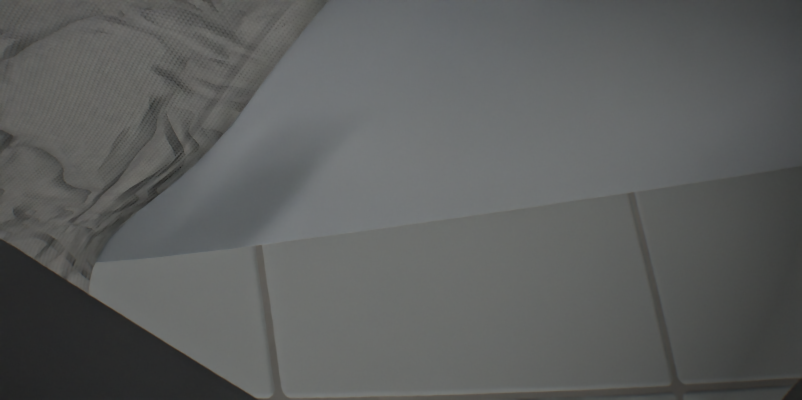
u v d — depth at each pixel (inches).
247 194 17.84
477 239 28.07
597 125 17.43
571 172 18.49
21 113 15.37
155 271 25.56
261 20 14.39
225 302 25.72
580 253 28.70
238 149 16.79
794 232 30.85
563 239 28.73
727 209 30.51
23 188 16.86
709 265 29.63
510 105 16.70
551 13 15.05
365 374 25.92
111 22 14.08
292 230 18.93
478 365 26.74
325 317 26.21
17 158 16.22
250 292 25.97
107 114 15.61
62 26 14.03
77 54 14.50
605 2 14.99
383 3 14.50
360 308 26.53
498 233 28.30
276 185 17.73
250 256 26.32
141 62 14.78
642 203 29.82
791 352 29.26
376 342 26.30
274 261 26.42
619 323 28.21
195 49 14.70
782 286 30.02
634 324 28.31
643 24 15.48
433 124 16.86
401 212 18.87
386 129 16.82
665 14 15.35
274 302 26.03
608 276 28.66
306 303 26.22
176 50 14.67
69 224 17.85
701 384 28.14
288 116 16.26
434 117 16.72
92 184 16.99
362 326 26.36
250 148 16.81
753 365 28.78
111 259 19.03
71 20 13.96
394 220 19.06
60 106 15.34
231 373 25.10
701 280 29.37
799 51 16.46
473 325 27.12
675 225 29.83
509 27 15.19
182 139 16.31
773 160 19.04
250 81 15.39
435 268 27.45
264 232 18.87
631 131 17.69
